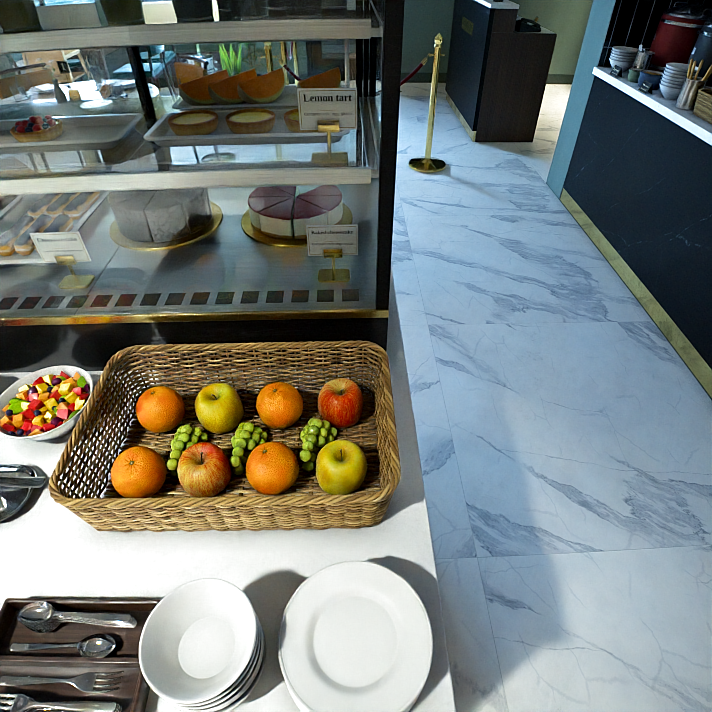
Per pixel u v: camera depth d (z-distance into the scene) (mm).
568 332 2349
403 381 864
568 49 5789
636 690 1236
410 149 4220
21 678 508
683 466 1766
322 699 448
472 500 1673
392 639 496
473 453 1821
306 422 787
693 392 2047
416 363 2189
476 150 4210
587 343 2288
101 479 694
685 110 2178
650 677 1258
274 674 525
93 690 502
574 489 1701
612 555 1518
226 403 734
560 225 3174
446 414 1965
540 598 1424
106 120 887
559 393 2048
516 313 2462
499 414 1963
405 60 5856
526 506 1654
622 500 1665
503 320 2419
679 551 1522
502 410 1979
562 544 1550
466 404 2004
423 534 649
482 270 2761
